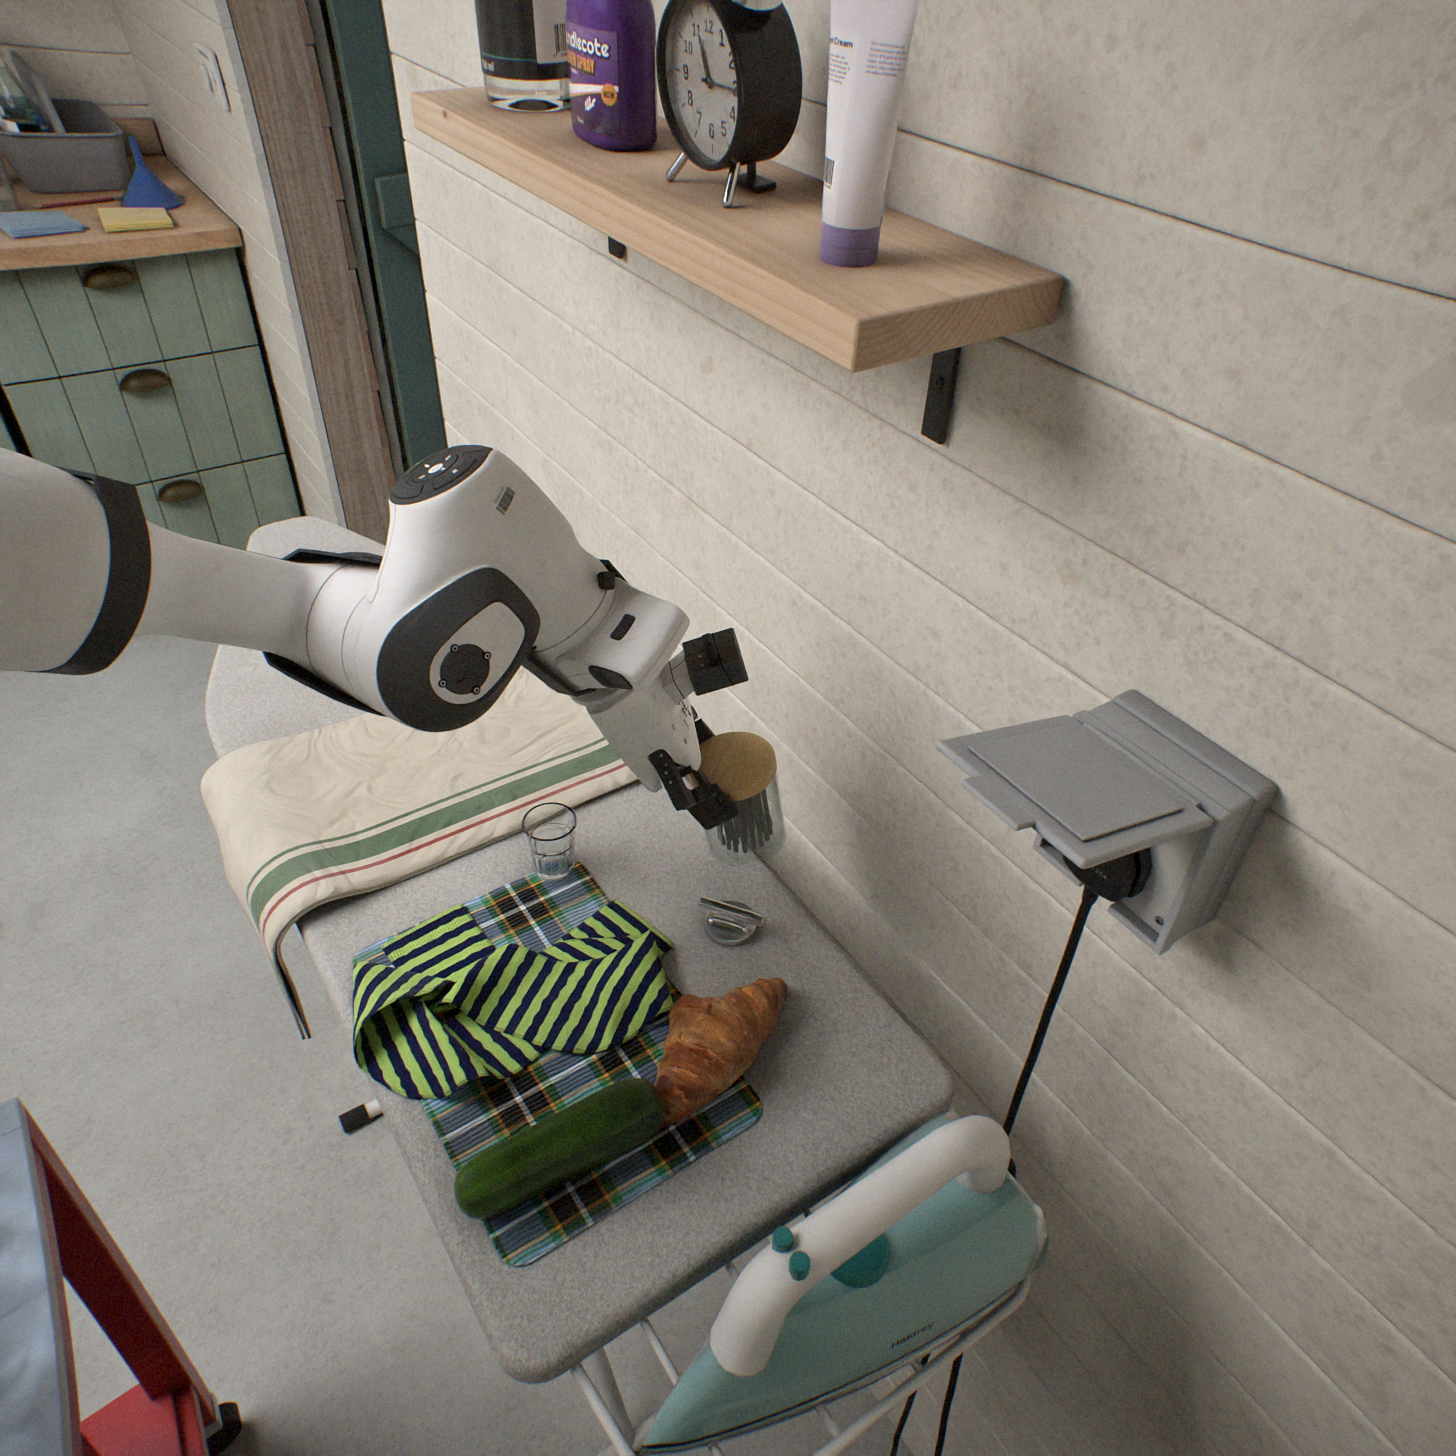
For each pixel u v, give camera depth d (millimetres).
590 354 1146
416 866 983
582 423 1219
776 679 1046
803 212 692
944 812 888
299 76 1974
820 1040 865
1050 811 544
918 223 682
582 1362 1489
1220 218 534
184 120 2374
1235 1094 721
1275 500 558
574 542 730
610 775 1083
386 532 2556
